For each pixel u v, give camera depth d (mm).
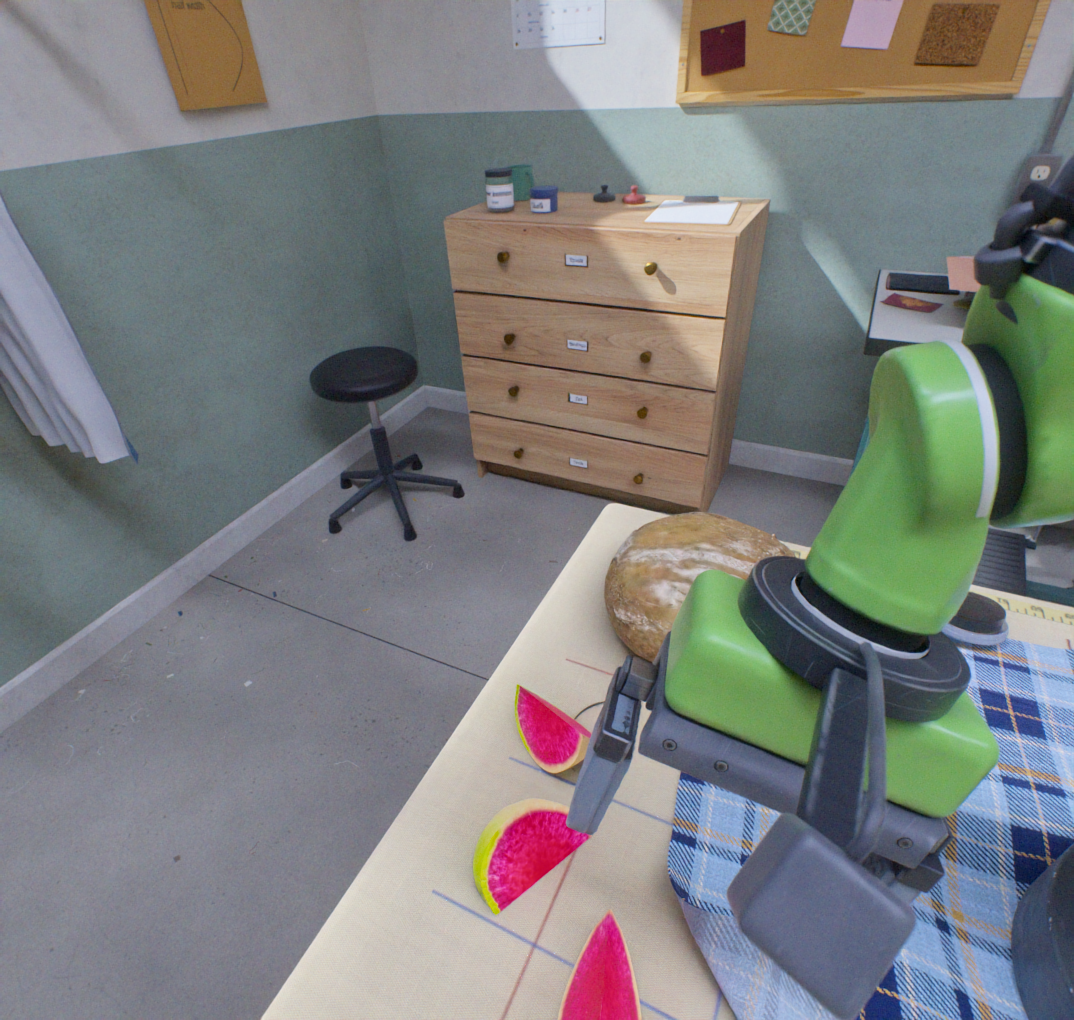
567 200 1942
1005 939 344
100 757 1478
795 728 187
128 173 1525
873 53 1546
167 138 1588
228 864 1263
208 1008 1069
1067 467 144
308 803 1361
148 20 1487
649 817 410
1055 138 1490
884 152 1656
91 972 1121
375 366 1917
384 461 2152
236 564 2039
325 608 1853
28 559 1526
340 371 1902
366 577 1957
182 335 1749
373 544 2089
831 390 2072
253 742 1492
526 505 2226
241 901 1205
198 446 1879
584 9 1763
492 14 1872
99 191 1478
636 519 671
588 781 225
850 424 2109
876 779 119
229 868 1256
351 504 2148
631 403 1891
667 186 1934
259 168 1842
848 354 1984
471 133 2104
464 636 1738
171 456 1807
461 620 1788
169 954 1137
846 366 2008
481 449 2273
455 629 1760
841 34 1552
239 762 1450
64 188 1413
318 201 2066
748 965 323
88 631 1692
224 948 1141
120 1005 1078
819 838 115
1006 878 369
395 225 2430
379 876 388
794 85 1648
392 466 2186
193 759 1462
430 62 2029
